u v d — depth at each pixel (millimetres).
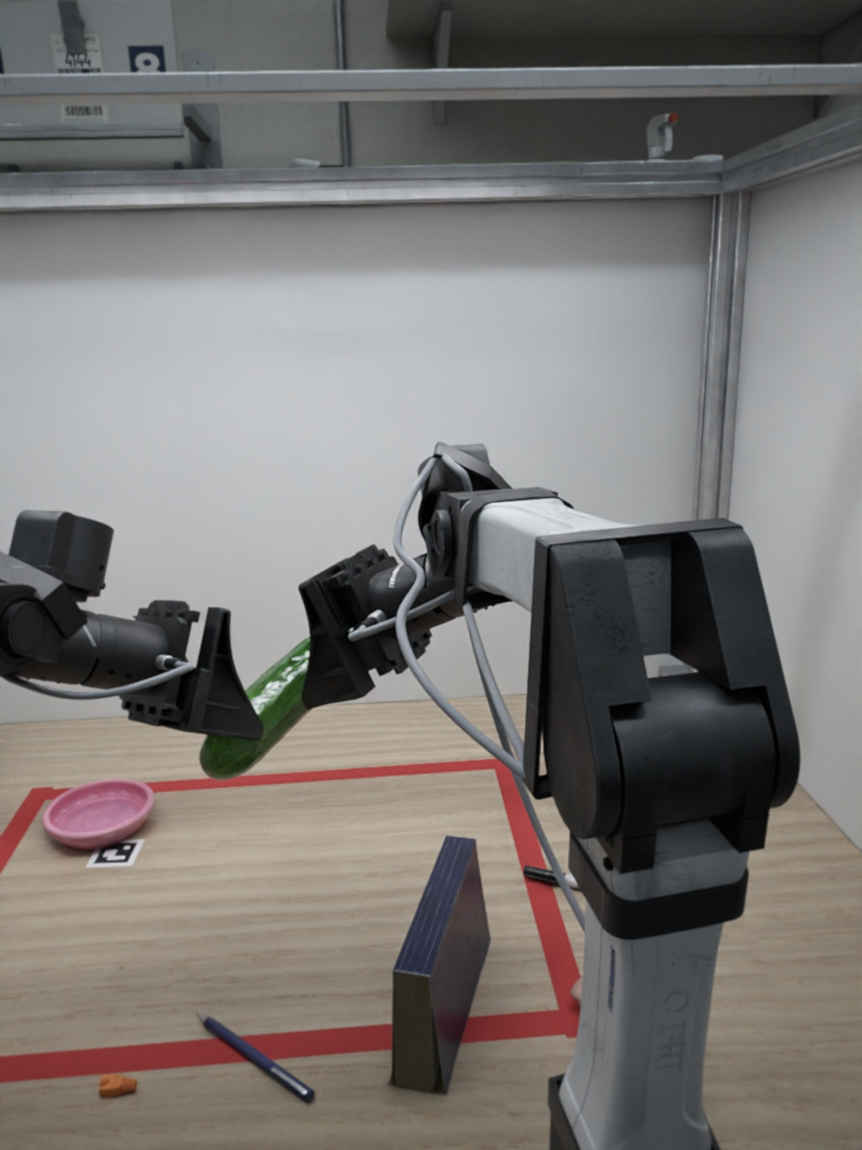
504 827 1018
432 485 674
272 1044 725
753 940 827
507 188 1119
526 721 404
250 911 887
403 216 1157
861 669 936
